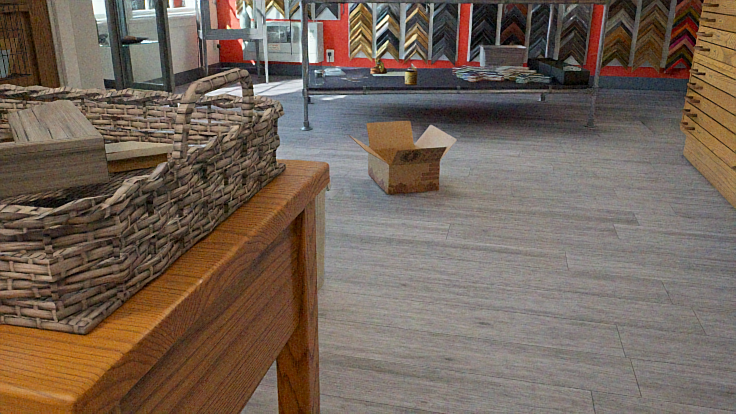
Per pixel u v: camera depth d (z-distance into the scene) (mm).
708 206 2528
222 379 420
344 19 5766
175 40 5341
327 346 1534
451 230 2265
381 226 2298
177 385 359
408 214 2420
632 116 4269
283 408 618
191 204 370
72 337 285
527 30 5411
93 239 288
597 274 1926
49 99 2780
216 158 396
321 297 1774
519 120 4121
